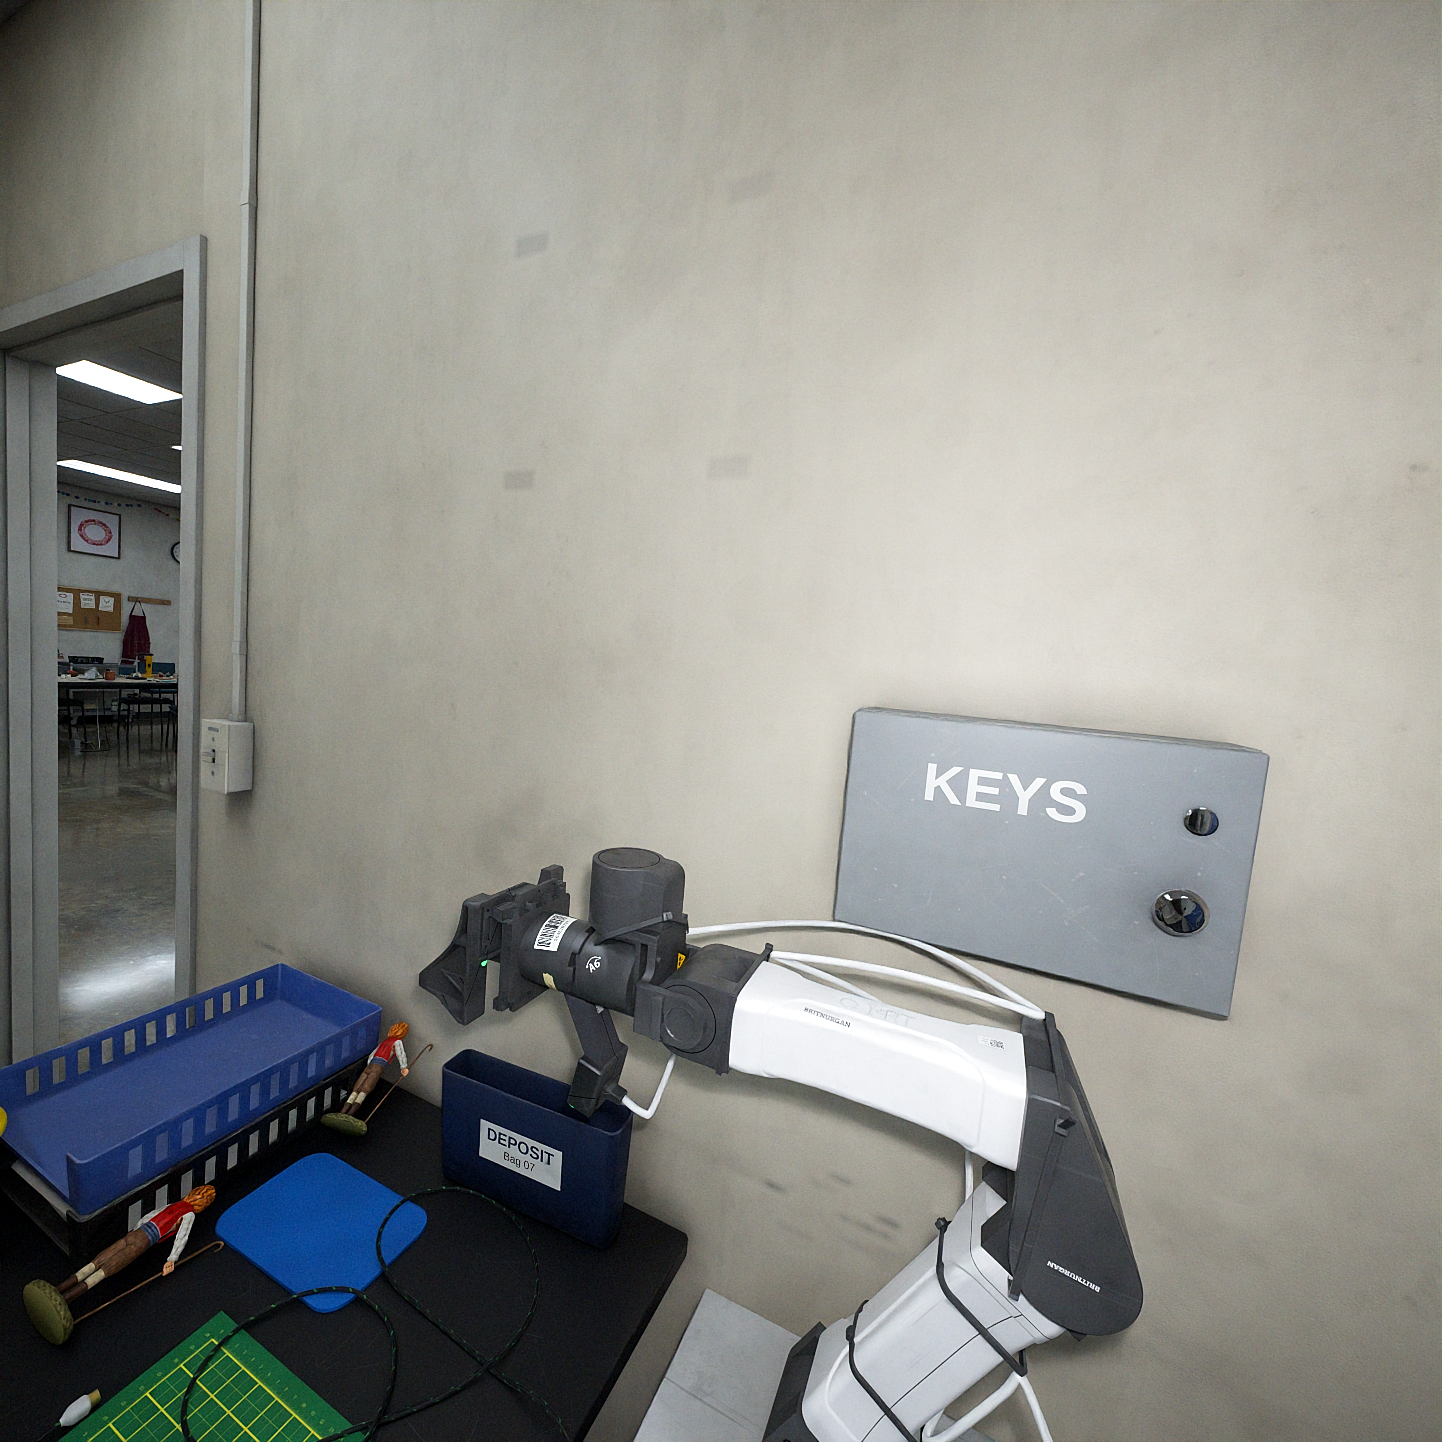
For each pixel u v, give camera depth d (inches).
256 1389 22.16
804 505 26.41
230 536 43.80
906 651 24.89
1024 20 22.34
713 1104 29.36
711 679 28.55
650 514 29.56
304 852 41.67
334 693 39.74
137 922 115.41
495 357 33.15
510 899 19.96
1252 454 20.13
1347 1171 19.83
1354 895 19.50
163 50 44.95
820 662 26.38
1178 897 17.42
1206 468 20.64
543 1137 29.13
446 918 36.30
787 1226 28.01
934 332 23.99
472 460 34.10
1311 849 19.89
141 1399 21.61
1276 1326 20.74
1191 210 20.55
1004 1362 24.37
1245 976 20.73
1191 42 20.38
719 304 27.67
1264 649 20.19
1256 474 20.11
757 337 26.99
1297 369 19.59
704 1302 25.13
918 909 21.57
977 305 23.33
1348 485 19.19
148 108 46.05
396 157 35.63
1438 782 18.61
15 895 65.25
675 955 19.11
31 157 53.91
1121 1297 12.74
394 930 38.23
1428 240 18.26
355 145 37.00
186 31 43.68
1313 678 19.71
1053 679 22.75
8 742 63.75
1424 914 18.85
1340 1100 19.83
